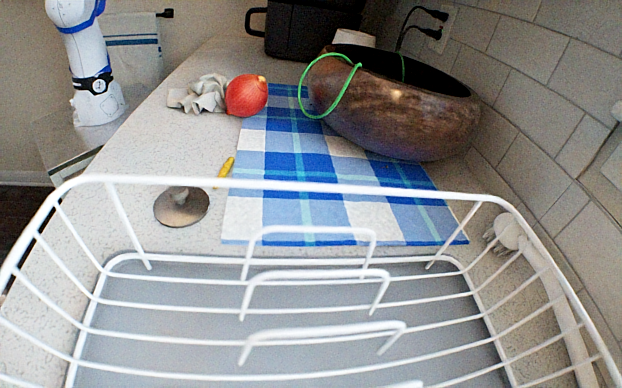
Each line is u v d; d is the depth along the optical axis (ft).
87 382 0.427
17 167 3.955
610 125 0.641
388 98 0.949
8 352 0.398
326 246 0.869
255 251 0.808
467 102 0.978
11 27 2.281
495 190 1.265
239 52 2.529
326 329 0.380
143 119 1.279
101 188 0.872
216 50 2.506
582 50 0.706
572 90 0.787
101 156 1.005
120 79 3.142
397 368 0.596
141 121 1.262
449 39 1.581
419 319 0.709
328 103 1.103
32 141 3.666
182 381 0.495
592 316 0.671
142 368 0.491
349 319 0.685
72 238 0.692
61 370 0.427
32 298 0.519
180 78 1.782
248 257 0.573
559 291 0.680
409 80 1.642
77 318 0.529
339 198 1.034
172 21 2.942
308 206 0.979
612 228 0.641
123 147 1.076
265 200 0.966
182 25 3.008
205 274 0.711
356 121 1.045
